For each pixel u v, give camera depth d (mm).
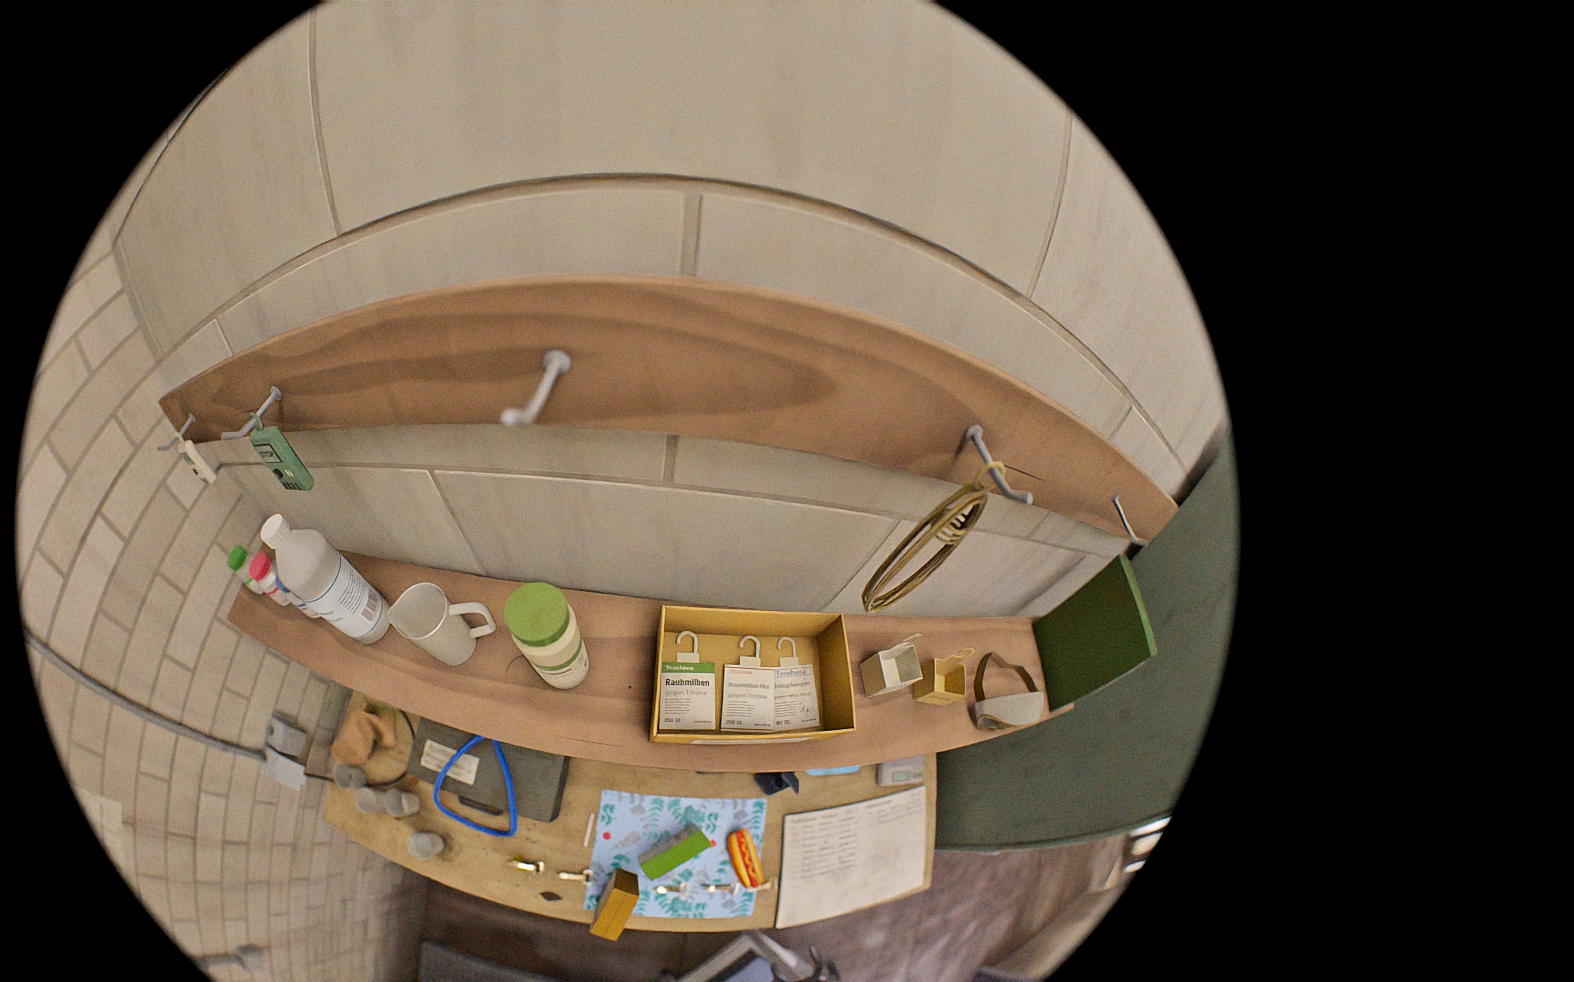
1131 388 98
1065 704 258
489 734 353
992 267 118
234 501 454
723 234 165
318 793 604
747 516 362
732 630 407
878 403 185
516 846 604
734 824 636
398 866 853
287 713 572
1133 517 154
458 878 536
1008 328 145
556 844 614
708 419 220
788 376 186
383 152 113
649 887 553
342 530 509
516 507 399
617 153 130
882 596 301
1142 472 114
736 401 206
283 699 566
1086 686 223
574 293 165
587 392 215
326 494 430
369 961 450
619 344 187
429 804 641
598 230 173
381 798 602
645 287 159
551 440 318
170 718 241
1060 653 301
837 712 327
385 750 706
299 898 364
